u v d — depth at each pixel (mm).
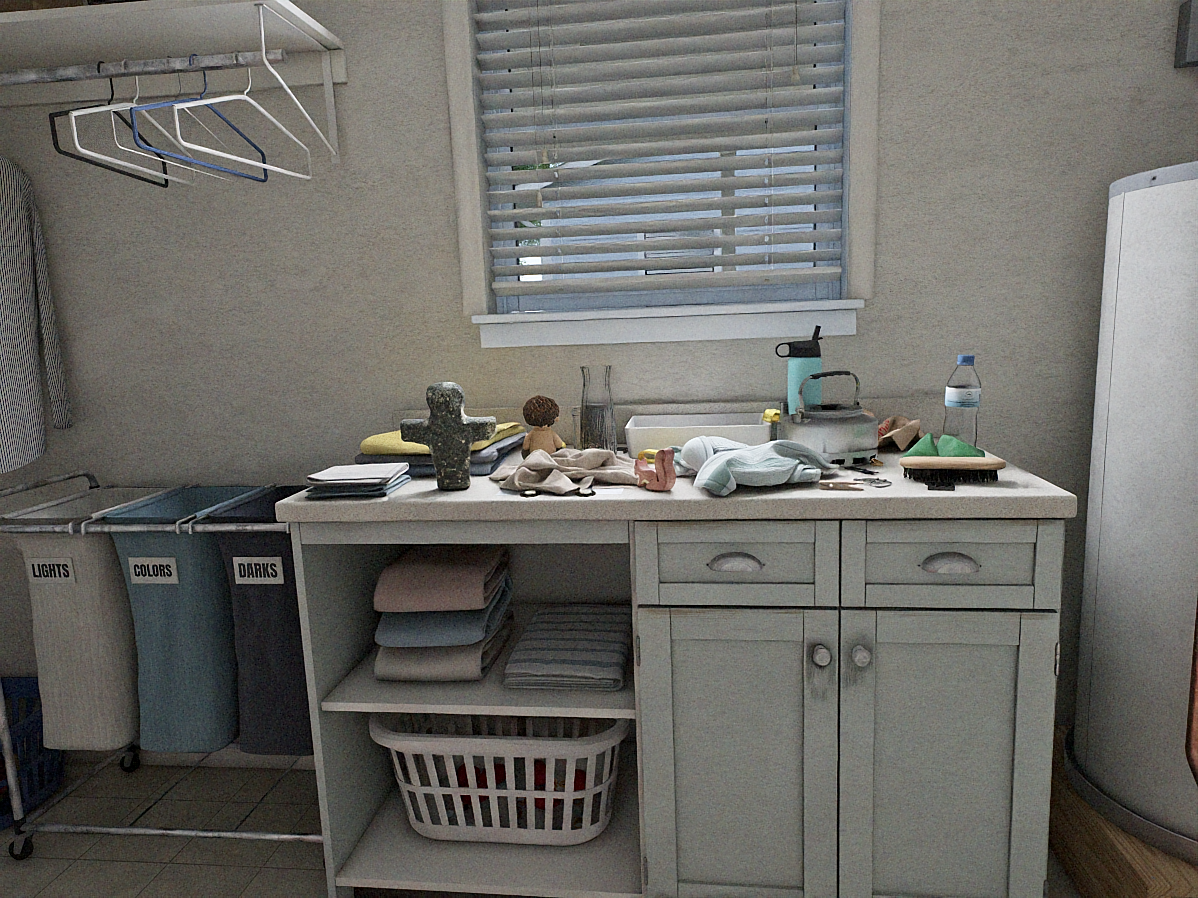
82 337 2065
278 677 1746
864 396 1840
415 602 1557
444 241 1903
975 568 1280
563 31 1814
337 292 1958
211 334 2019
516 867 1594
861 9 1696
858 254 1780
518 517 1367
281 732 1765
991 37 1682
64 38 1725
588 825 1637
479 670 1576
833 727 1380
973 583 1316
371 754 1765
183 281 2004
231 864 1820
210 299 2003
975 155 1724
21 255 1933
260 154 1923
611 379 1909
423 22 1823
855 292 1795
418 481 1556
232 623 1850
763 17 1767
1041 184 1718
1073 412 1789
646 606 1394
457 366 1952
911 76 1713
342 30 1849
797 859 1441
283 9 1602
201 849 1877
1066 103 1685
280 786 2115
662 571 1381
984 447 1826
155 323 2033
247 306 1994
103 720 1824
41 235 1978
